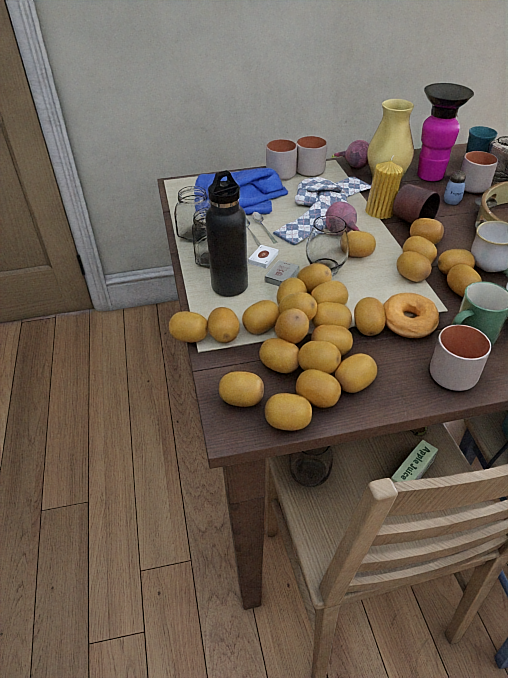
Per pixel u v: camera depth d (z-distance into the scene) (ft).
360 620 4.275
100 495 5.153
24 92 5.181
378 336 3.137
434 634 4.181
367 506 1.940
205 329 3.048
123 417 5.843
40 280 6.682
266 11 5.146
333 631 3.290
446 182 4.480
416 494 1.925
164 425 5.751
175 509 5.030
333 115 6.018
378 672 3.999
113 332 6.847
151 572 4.599
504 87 6.208
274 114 5.869
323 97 5.851
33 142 5.525
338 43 5.491
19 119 5.341
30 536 4.860
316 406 2.707
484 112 6.379
